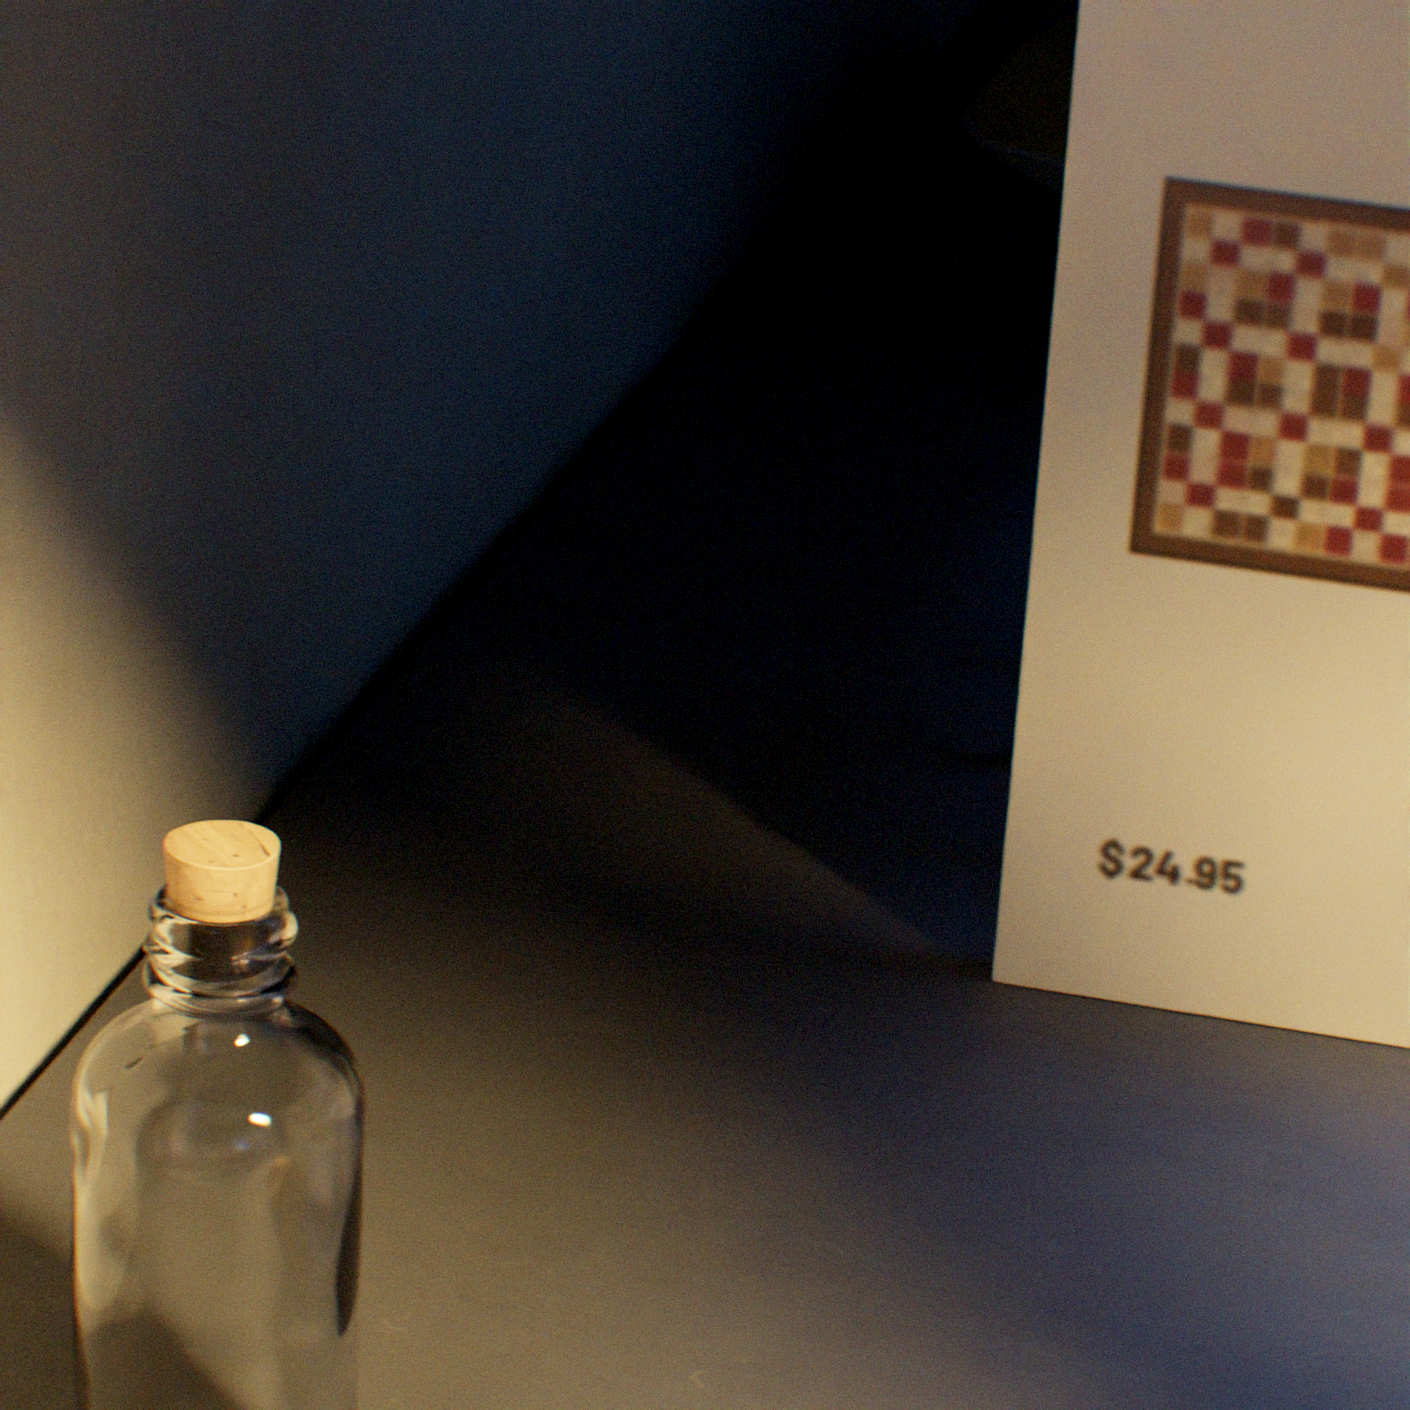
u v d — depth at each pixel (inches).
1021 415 41.36
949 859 31.60
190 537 29.85
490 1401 24.26
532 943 29.88
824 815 32.22
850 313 44.14
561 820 31.85
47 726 27.63
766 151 46.41
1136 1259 26.21
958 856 31.66
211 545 30.32
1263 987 29.19
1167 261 27.48
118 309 27.76
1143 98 27.12
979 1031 29.00
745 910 30.58
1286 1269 26.18
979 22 56.94
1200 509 28.05
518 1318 25.14
